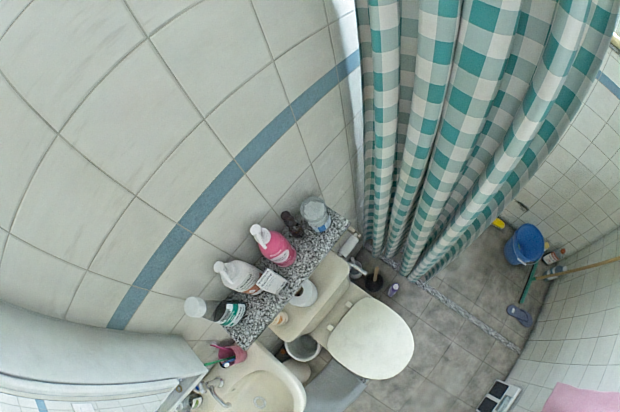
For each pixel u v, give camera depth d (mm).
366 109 638
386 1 267
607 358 335
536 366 852
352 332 1098
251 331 574
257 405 807
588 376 394
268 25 300
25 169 126
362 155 848
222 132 359
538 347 956
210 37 248
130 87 205
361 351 1048
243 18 263
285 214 559
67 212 199
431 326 1382
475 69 290
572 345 649
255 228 476
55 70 114
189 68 254
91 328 277
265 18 288
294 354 1289
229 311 530
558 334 832
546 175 977
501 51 234
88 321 274
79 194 208
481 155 499
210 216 434
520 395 802
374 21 299
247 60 315
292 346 1354
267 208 570
